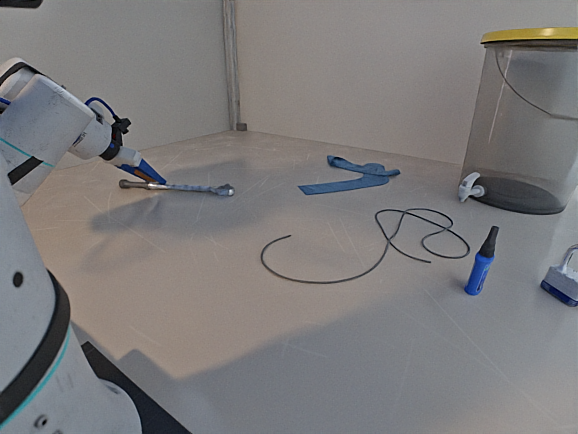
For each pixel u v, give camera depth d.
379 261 0.522
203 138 1.354
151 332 0.381
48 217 0.654
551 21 0.803
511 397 0.310
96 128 0.609
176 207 0.710
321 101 1.256
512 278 0.490
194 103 1.312
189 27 1.195
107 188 0.809
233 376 0.329
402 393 0.314
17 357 0.139
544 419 0.289
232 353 0.356
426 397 0.311
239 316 0.409
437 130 1.061
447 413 0.296
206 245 0.565
